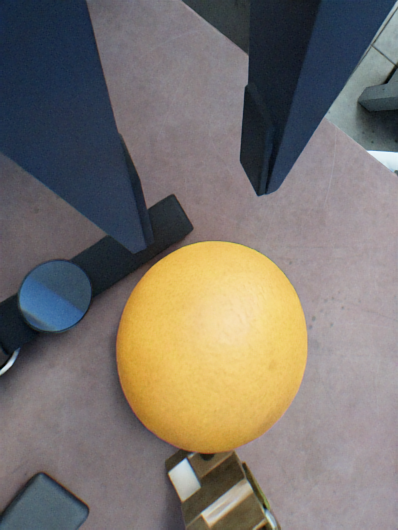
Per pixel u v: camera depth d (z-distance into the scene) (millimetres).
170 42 300
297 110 108
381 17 93
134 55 295
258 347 224
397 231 327
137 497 280
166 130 296
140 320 235
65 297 271
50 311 269
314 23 85
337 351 313
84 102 74
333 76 103
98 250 279
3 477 265
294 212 312
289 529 299
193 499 258
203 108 302
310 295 311
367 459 313
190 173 298
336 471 308
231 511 247
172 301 232
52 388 273
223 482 258
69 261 272
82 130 80
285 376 230
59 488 235
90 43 65
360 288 319
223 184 302
